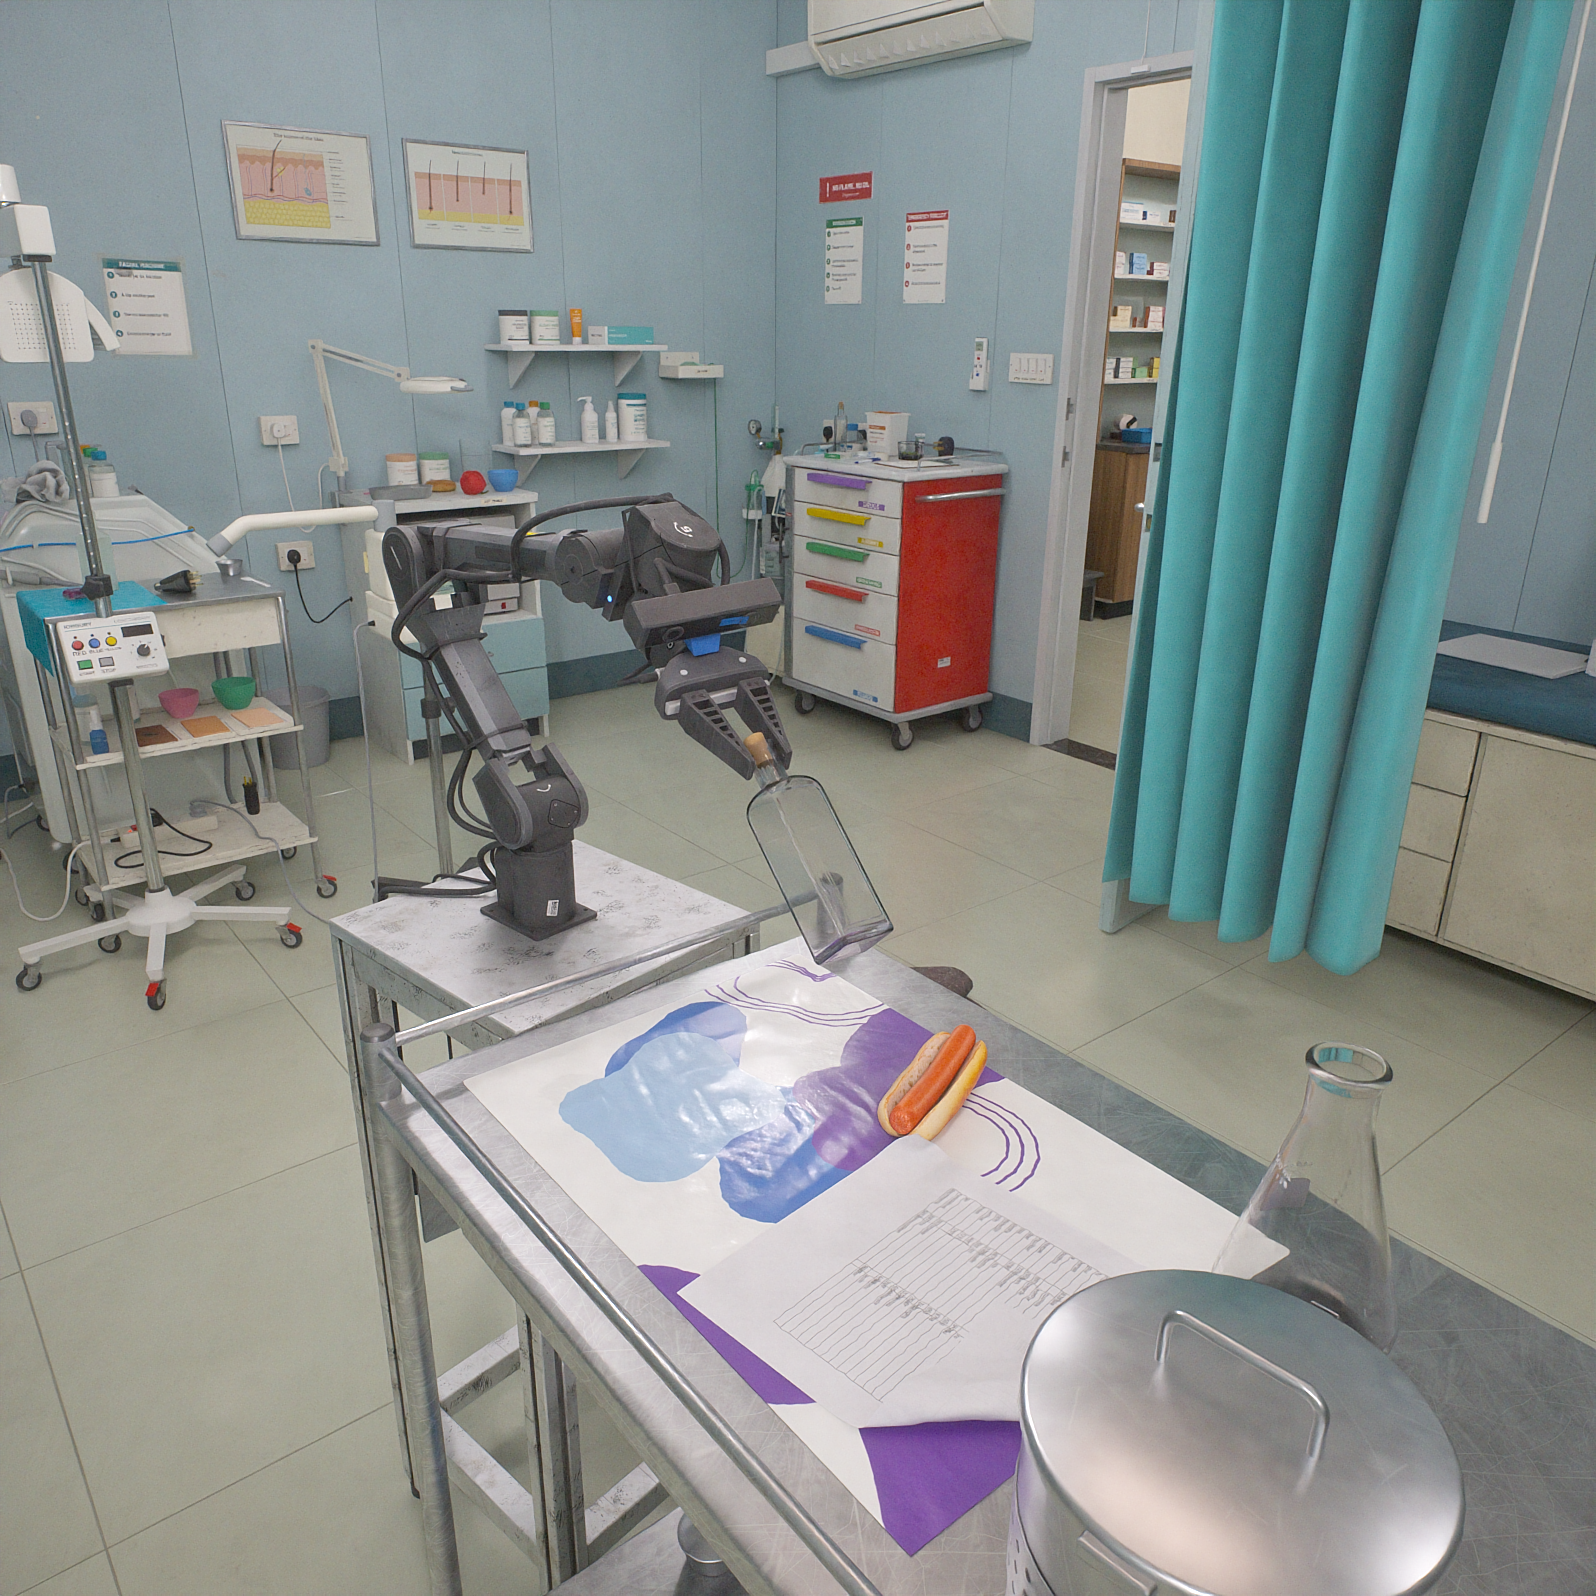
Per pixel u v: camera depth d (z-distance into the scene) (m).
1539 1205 2.130
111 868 2.940
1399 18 1.852
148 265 3.645
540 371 4.494
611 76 4.349
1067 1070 0.962
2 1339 1.813
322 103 3.810
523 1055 0.973
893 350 4.581
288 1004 2.706
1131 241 6.225
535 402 4.440
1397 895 2.855
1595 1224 2.087
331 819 3.707
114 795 3.284
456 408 4.340
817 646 4.504
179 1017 2.651
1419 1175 2.202
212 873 3.339
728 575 1.059
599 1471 1.617
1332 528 2.139
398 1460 1.629
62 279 2.477
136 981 2.792
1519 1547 0.589
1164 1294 0.547
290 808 3.787
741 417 5.092
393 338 4.140
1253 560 2.205
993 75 3.977
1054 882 3.346
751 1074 0.951
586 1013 1.034
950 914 3.158
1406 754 2.109
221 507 3.956
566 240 4.416
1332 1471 0.459
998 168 4.039
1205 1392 0.492
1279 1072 2.503
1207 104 2.044
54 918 3.078
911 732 4.357
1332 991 2.812
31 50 3.338
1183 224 2.498
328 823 3.678
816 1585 0.567
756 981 1.085
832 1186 0.825
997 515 4.296
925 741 4.468
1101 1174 0.843
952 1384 0.659
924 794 3.963
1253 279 2.041
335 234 3.932
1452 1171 2.214
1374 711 2.097
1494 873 2.672
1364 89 1.867
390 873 3.352
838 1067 0.961
